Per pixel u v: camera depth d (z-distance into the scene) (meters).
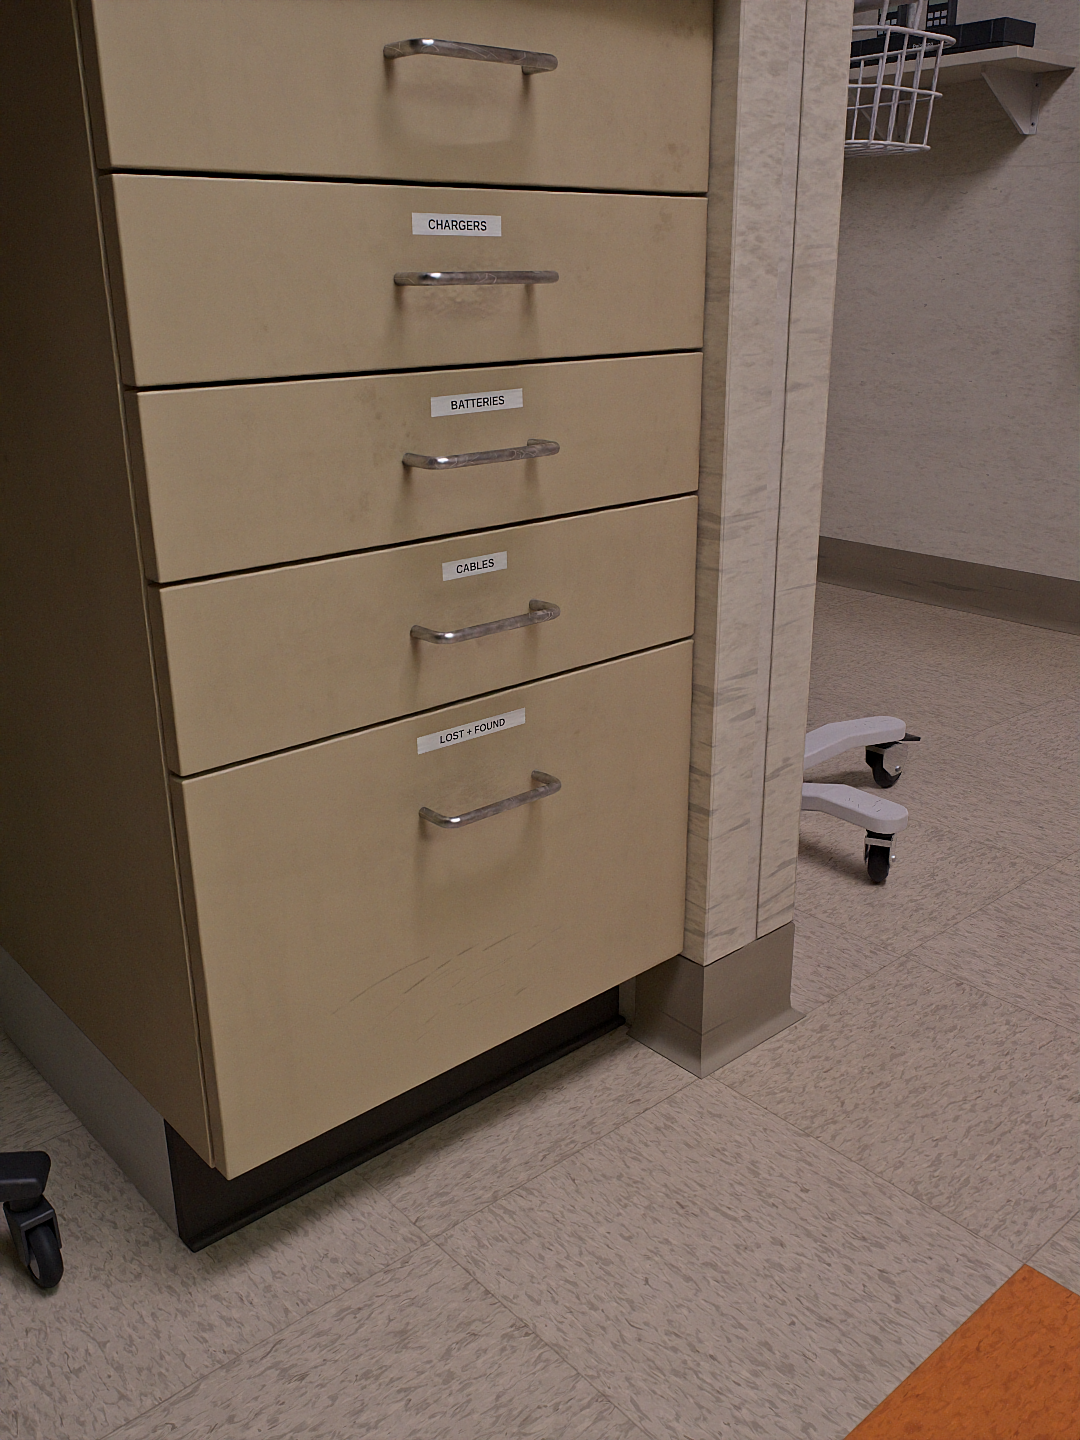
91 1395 0.806
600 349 0.868
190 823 0.747
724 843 1.069
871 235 2.584
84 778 0.859
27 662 0.894
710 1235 0.935
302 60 0.676
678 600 0.987
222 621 0.728
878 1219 0.949
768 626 1.039
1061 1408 0.790
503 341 0.811
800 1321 0.858
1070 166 2.256
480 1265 0.909
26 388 0.774
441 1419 0.787
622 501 0.919
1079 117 2.225
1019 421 2.437
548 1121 1.061
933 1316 0.861
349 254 0.723
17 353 0.772
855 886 1.458
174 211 0.651
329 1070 0.868
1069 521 2.408
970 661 2.281
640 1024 1.178
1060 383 2.360
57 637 0.835
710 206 0.903
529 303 0.817
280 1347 0.841
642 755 1.004
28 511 0.821
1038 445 2.420
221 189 0.664
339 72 0.691
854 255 2.624
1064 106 2.240
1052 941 1.335
